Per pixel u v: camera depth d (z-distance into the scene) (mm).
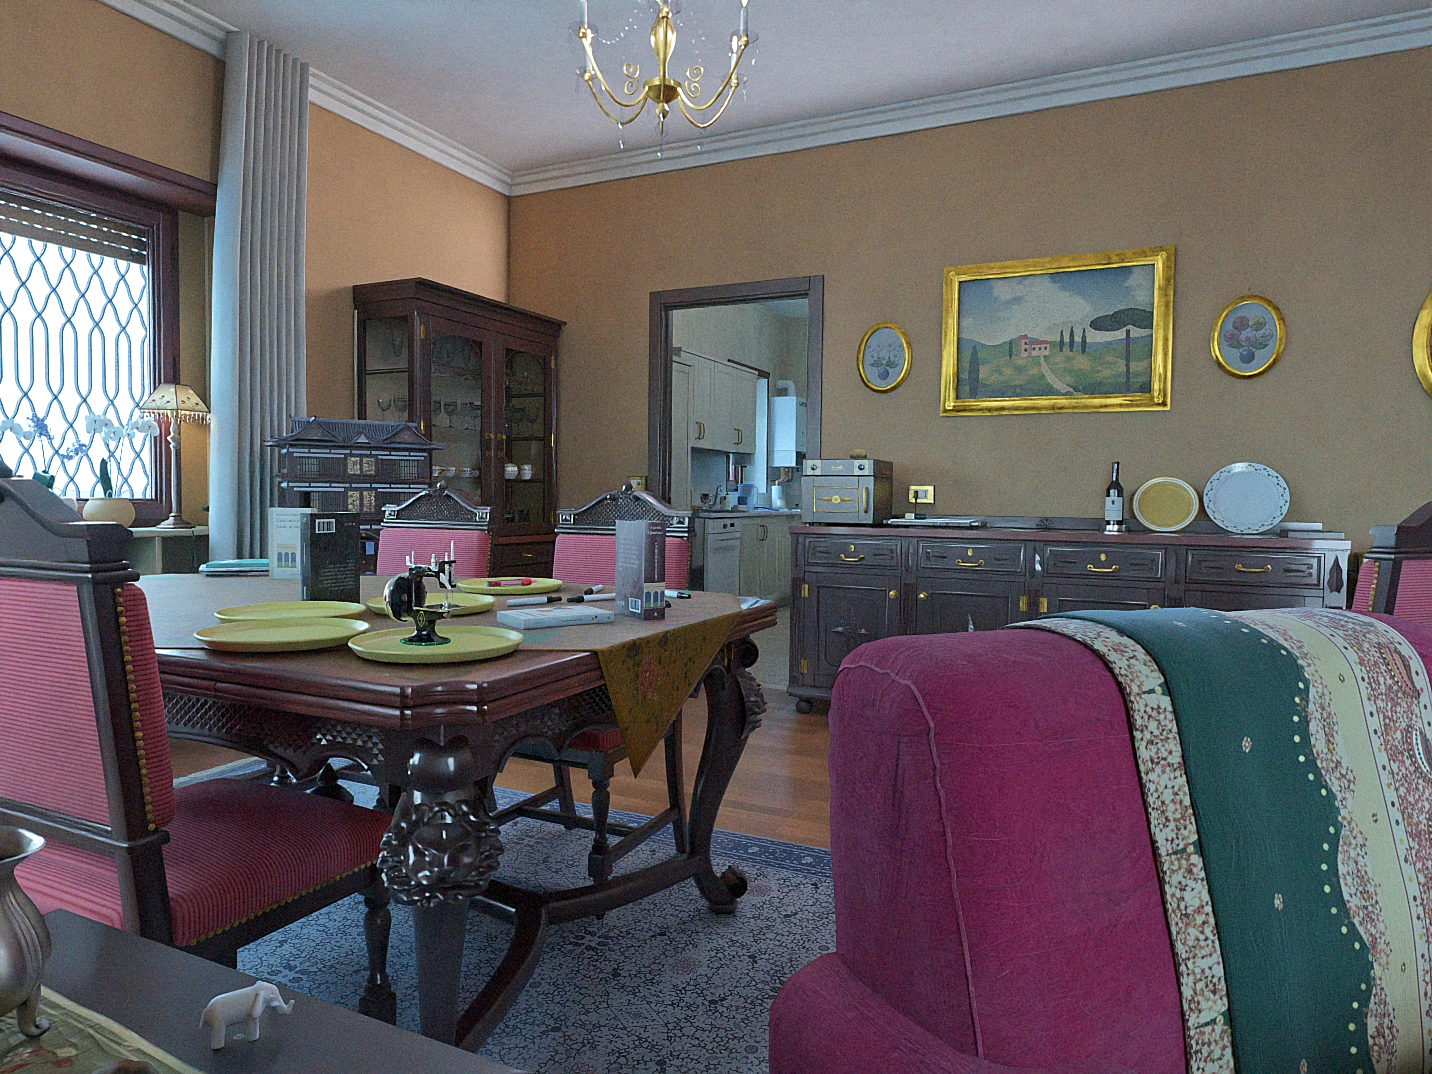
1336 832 855
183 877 1279
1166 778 799
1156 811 788
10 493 1149
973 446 4393
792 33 3748
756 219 4845
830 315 4684
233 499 3789
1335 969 815
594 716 1644
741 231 4885
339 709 1254
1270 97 3820
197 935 1239
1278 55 3775
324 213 4307
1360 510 3729
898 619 4092
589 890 1959
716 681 2165
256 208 3841
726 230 4923
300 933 2116
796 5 3534
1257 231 3856
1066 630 882
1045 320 4227
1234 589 3515
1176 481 4012
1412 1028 857
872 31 3725
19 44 3135
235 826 1421
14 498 1147
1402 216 3638
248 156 3787
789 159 4754
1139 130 4038
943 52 3894
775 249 4804
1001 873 723
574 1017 1789
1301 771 857
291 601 2095
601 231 5266
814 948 2073
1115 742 800
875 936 795
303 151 4008
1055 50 3865
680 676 1753
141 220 3778
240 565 2710
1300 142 3779
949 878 735
